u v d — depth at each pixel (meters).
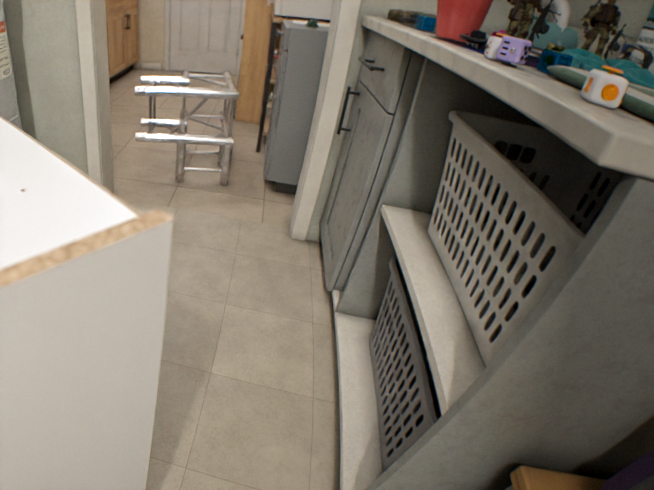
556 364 0.306
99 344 0.284
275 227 1.653
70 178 0.312
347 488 0.694
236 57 3.934
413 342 0.659
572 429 0.332
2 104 1.392
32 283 0.222
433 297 0.598
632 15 0.464
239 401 1.011
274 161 1.817
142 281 0.271
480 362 0.477
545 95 0.270
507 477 0.422
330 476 0.810
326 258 1.273
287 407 0.977
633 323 0.240
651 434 0.275
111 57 3.621
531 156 0.626
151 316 0.300
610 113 0.224
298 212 1.502
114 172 2.186
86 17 1.388
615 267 0.230
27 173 0.326
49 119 1.747
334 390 0.996
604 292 0.245
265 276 1.405
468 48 0.492
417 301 0.598
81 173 0.318
